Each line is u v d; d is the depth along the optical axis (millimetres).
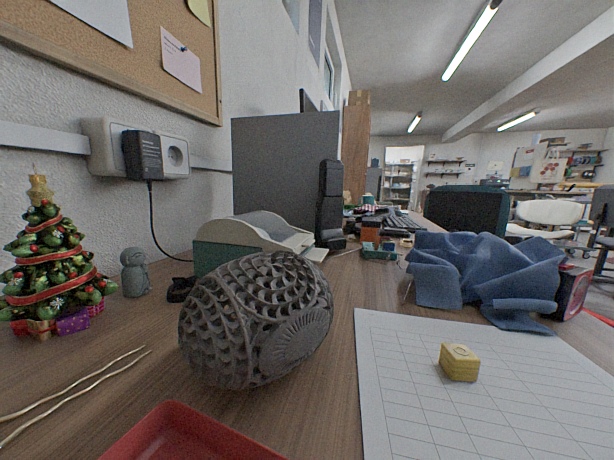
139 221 449
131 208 432
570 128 5379
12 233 293
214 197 656
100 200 382
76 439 142
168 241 518
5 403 164
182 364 201
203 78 558
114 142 350
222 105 654
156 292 328
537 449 143
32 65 297
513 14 1950
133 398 169
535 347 235
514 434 151
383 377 192
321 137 532
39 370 192
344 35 2255
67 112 333
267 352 145
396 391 179
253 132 584
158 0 435
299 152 555
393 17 2004
